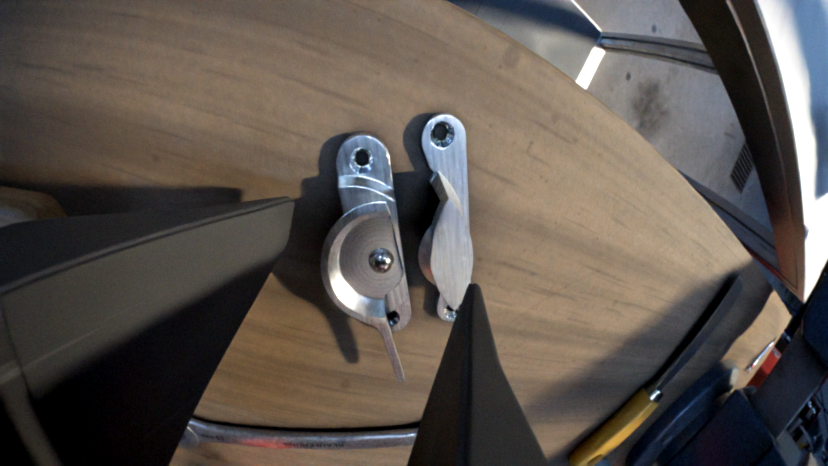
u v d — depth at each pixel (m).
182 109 0.073
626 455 0.272
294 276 0.104
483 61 0.083
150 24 0.060
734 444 0.175
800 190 0.122
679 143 1.148
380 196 0.089
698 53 0.465
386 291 0.101
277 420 0.140
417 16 0.075
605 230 0.118
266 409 0.135
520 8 0.629
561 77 0.088
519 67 0.085
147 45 0.062
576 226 0.115
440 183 0.089
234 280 0.065
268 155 0.085
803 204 0.128
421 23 0.076
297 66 0.076
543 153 0.099
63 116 0.061
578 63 0.704
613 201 0.112
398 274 0.099
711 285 0.158
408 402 0.145
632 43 0.656
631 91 1.011
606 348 0.157
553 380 0.160
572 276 0.126
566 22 0.653
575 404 0.179
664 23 0.893
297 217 0.095
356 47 0.077
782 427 0.143
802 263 0.182
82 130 0.065
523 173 0.101
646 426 0.243
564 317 0.137
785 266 0.239
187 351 0.055
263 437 0.136
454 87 0.086
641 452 0.249
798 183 0.119
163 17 0.060
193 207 0.087
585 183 0.107
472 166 0.097
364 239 0.092
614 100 1.020
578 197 0.109
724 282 0.161
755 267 0.168
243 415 0.135
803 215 0.136
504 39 0.081
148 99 0.069
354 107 0.084
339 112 0.084
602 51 0.800
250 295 0.073
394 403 0.144
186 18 0.063
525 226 0.111
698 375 0.224
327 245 0.088
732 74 0.118
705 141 1.166
